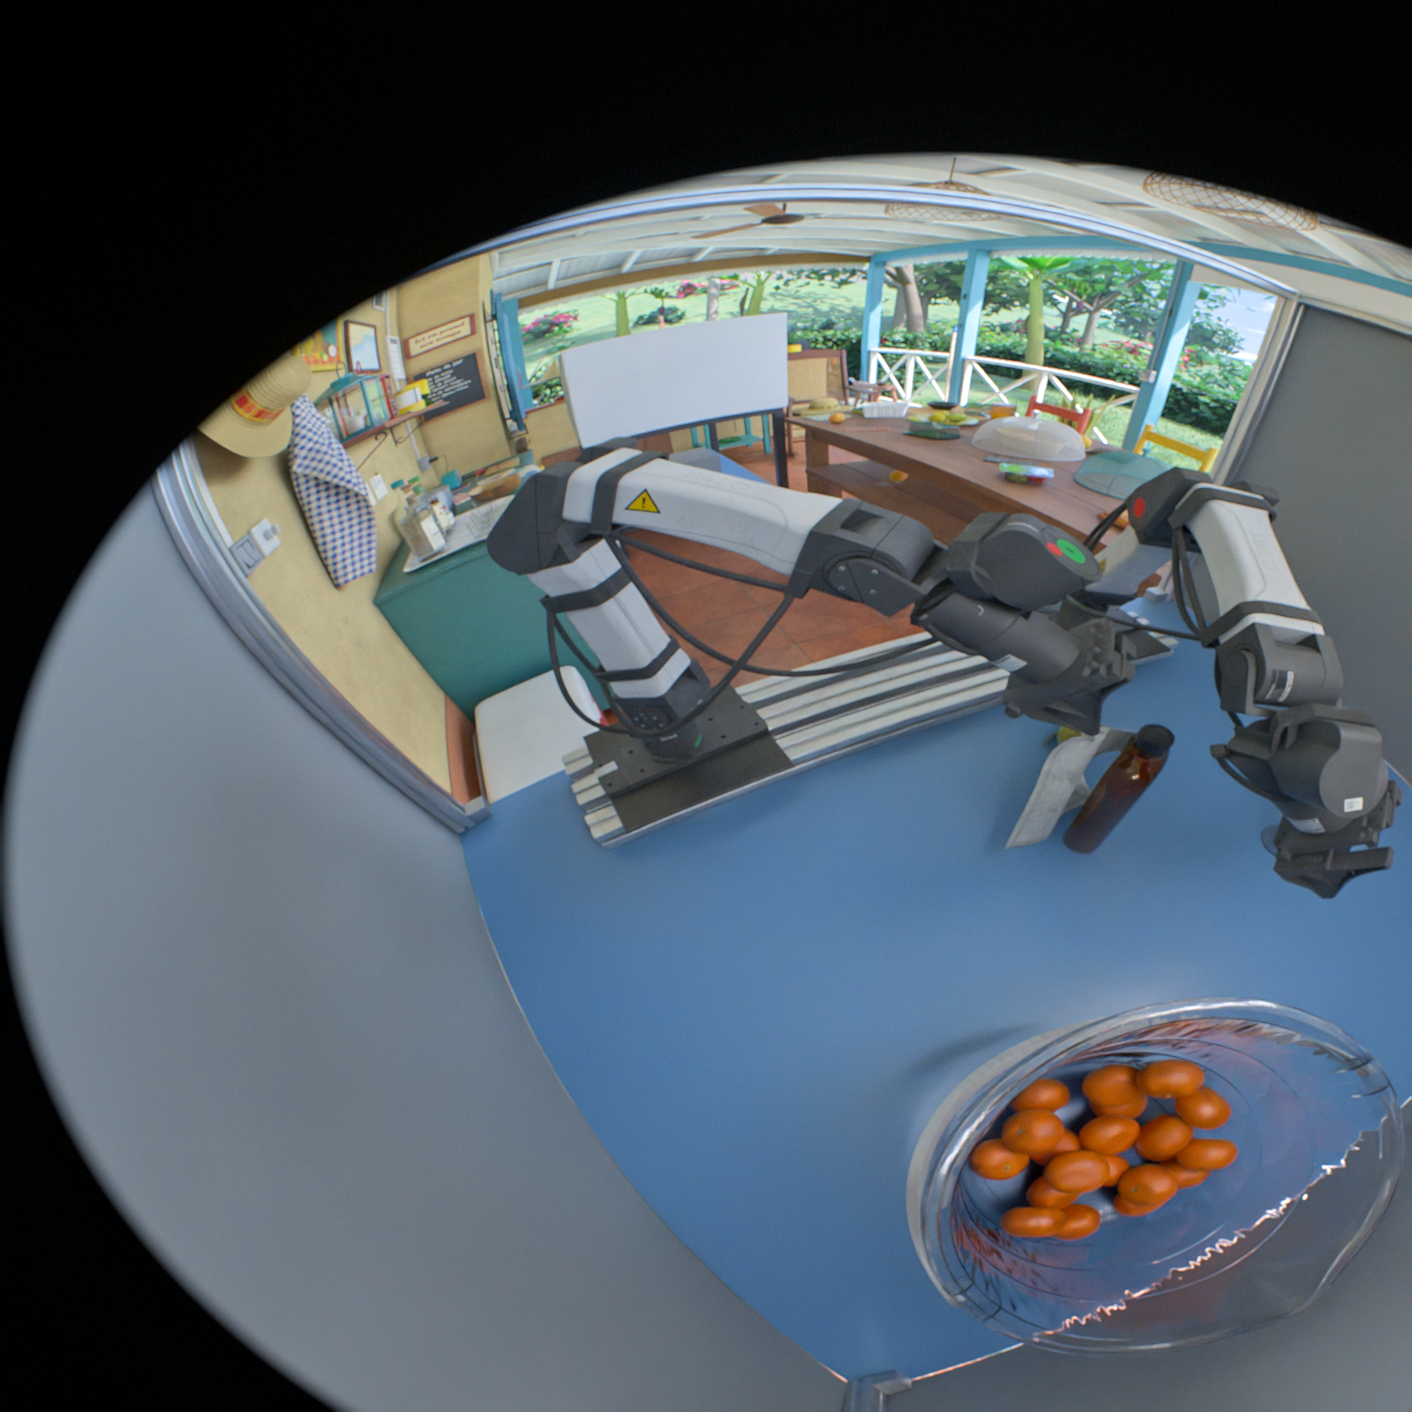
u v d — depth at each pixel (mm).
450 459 1241
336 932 291
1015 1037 565
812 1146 498
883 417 1646
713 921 603
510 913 587
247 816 220
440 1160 244
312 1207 108
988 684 744
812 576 333
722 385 1363
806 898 623
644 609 432
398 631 918
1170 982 601
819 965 589
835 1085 531
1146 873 662
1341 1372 140
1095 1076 475
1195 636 400
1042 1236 402
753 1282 412
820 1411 250
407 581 813
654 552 309
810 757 676
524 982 550
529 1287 200
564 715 1218
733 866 635
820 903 621
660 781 629
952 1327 396
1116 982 598
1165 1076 430
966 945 609
